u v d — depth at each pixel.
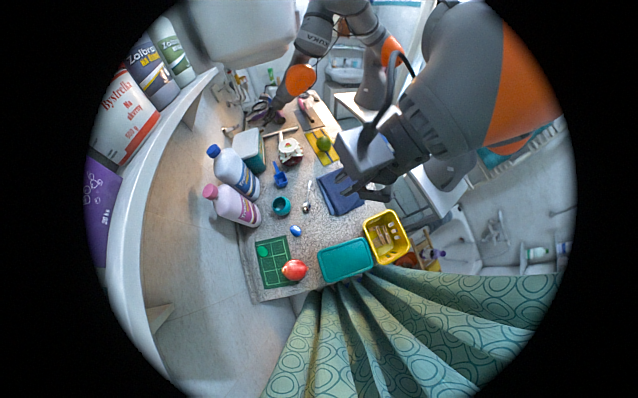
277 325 0.366
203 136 0.314
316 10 0.202
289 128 0.644
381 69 0.558
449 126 0.076
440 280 0.210
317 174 0.548
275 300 0.465
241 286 0.311
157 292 0.076
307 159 0.578
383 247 0.437
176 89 0.110
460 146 0.082
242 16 0.146
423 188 0.519
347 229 0.463
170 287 0.105
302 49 0.315
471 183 0.741
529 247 0.275
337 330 0.218
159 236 0.122
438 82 0.064
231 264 0.315
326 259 0.345
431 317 0.132
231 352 0.132
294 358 0.137
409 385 0.063
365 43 0.370
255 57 0.317
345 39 1.019
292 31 0.289
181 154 0.214
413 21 0.465
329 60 1.224
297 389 0.070
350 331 0.263
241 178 0.367
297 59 0.400
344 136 0.103
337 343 0.169
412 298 0.217
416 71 1.732
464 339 0.060
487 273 0.550
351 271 0.333
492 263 0.570
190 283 0.152
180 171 0.209
